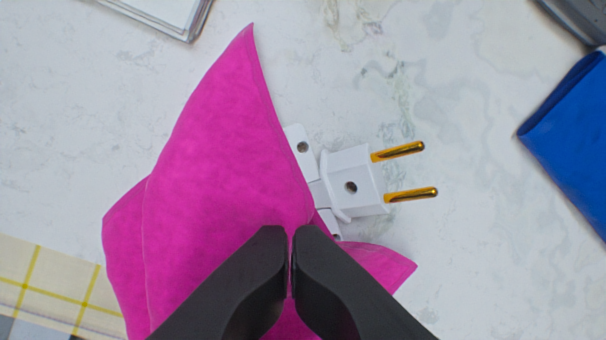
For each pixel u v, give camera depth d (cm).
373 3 13.2
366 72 13.5
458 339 15.7
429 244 14.9
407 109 14.0
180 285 10.6
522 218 15.5
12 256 12.2
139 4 10.8
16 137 11.7
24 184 11.9
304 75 13.1
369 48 13.4
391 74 13.7
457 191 14.8
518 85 14.7
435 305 15.3
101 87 12.0
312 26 12.9
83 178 12.2
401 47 13.6
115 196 12.5
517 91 14.7
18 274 12.3
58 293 12.6
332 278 6.9
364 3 13.2
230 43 11.5
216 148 10.1
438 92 14.1
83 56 11.8
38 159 11.9
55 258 12.5
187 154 10.1
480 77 14.3
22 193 11.9
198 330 5.3
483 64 14.3
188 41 12.2
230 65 10.9
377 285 6.7
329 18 13.0
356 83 13.5
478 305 15.7
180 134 10.3
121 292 11.9
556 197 15.7
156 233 10.6
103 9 11.7
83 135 12.1
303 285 7.3
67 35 11.6
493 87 14.5
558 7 13.4
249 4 12.5
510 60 14.5
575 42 14.9
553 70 14.9
